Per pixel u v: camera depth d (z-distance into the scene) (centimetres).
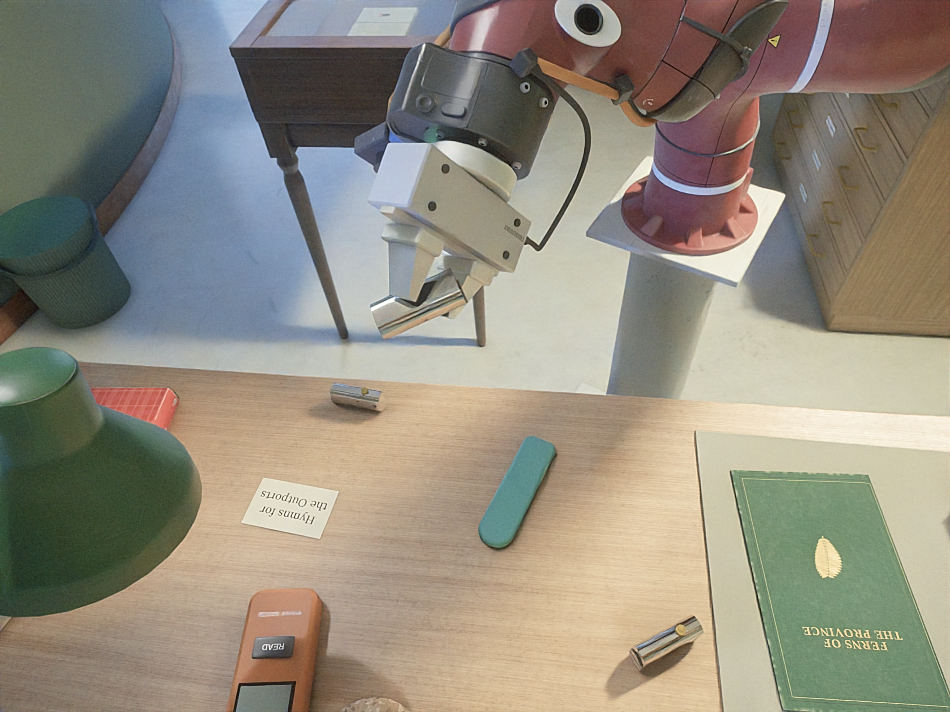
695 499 65.0
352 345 203.0
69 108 228.0
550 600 59.2
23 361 33.8
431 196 38.9
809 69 67.2
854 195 176.8
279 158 153.1
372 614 59.3
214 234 245.0
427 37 129.2
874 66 66.2
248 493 68.4
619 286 213.7
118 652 58.3
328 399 76.1
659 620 57.5
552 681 54.7
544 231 234.9
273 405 76.0
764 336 195.8
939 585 57.8
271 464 70.6
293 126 147.2
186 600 61.1
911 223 161.4
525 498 64.9
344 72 133.2
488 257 44.3
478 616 58.6
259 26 137.5
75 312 209.4
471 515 65.2
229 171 273.4
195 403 76.9
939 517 62.0
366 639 57.8
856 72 67.0
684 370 121.3
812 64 66.7
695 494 65.3
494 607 59.0
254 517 66.4
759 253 220.5
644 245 95.5
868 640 54.9
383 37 130.4
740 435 69.3
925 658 53.7
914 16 62.5
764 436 69.0
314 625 57.0
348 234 240.3
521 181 256.4
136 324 214.9
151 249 241.2
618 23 40.9
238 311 216.3
